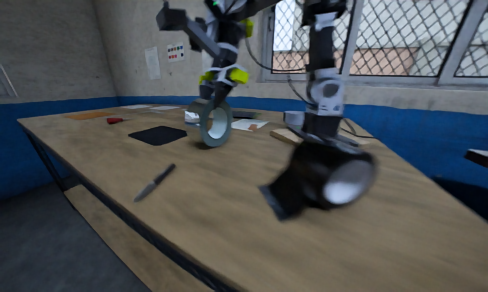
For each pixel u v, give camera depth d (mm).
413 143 673
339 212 163
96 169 248
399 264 107
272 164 276
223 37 298
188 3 947
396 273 101
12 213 1001
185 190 203
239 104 1064
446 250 113
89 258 751
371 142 392
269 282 101
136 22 1226
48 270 677
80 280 650
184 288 517
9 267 672
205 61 1054
